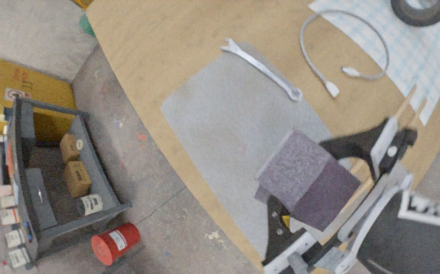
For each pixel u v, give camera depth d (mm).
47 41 1046
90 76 1555
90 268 879
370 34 184
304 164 139
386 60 175
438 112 139
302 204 136
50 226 533
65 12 980
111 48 340
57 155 1322
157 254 1140
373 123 184
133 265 1206
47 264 605
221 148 240
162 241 1133
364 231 56
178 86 270
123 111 1321
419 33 146
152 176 1187
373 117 184
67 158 1157
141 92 292
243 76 239
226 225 232
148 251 1165
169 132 268
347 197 125
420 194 635
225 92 244
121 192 1269
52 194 1024
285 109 220
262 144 225
